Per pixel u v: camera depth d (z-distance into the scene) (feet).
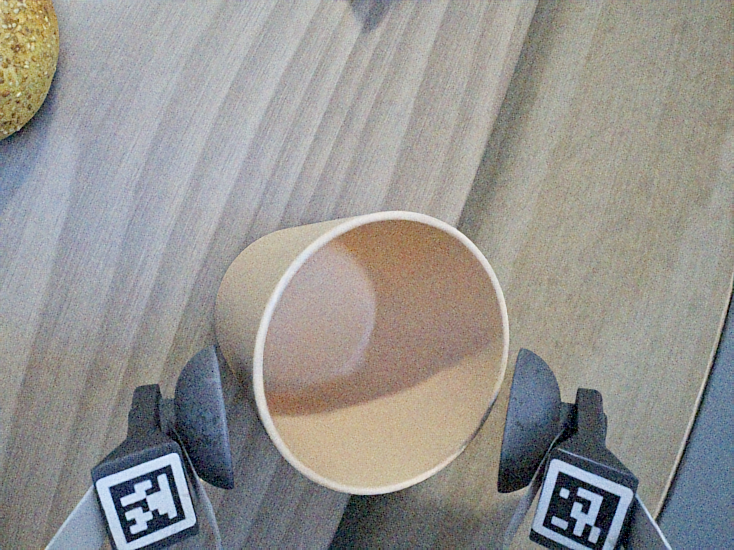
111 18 0.536
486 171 0.858
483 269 0.478
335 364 0.702
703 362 0.424
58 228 0.539
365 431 0.564
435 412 0.543
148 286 0.593
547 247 0.664
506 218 0.763
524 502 0.317
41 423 0.547
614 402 0.492
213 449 0.377
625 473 0.292
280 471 0.695
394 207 0.735
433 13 0.733
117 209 0.568
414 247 0.542
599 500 0.302
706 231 0.467
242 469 0.669
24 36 0.421
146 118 0.571
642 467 0.437
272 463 0.688
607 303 0.547
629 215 0.563
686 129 0.527
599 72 0.693
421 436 0.524
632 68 0.635
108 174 0.559
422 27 0.727
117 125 0.557
